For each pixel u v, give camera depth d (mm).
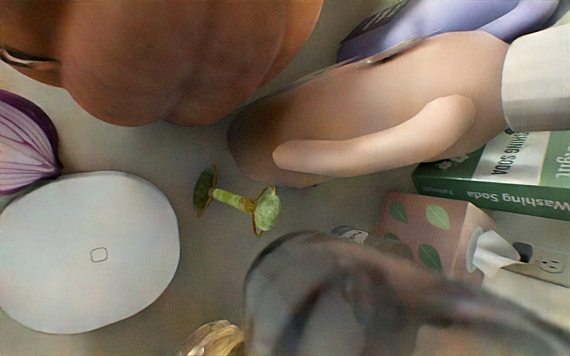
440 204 402
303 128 228
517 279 496
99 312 218
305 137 230
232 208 317
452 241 374
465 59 168
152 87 125
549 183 360
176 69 119
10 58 149
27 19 103
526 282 485
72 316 208
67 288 204
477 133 178
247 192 326
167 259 244
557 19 267
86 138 235
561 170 366
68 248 202
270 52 133
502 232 583
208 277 307
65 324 207
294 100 230
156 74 117
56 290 200
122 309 227
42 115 183
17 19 104
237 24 112
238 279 329
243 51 121
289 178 246
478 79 166
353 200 432
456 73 168
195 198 277
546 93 145
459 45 173
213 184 269
